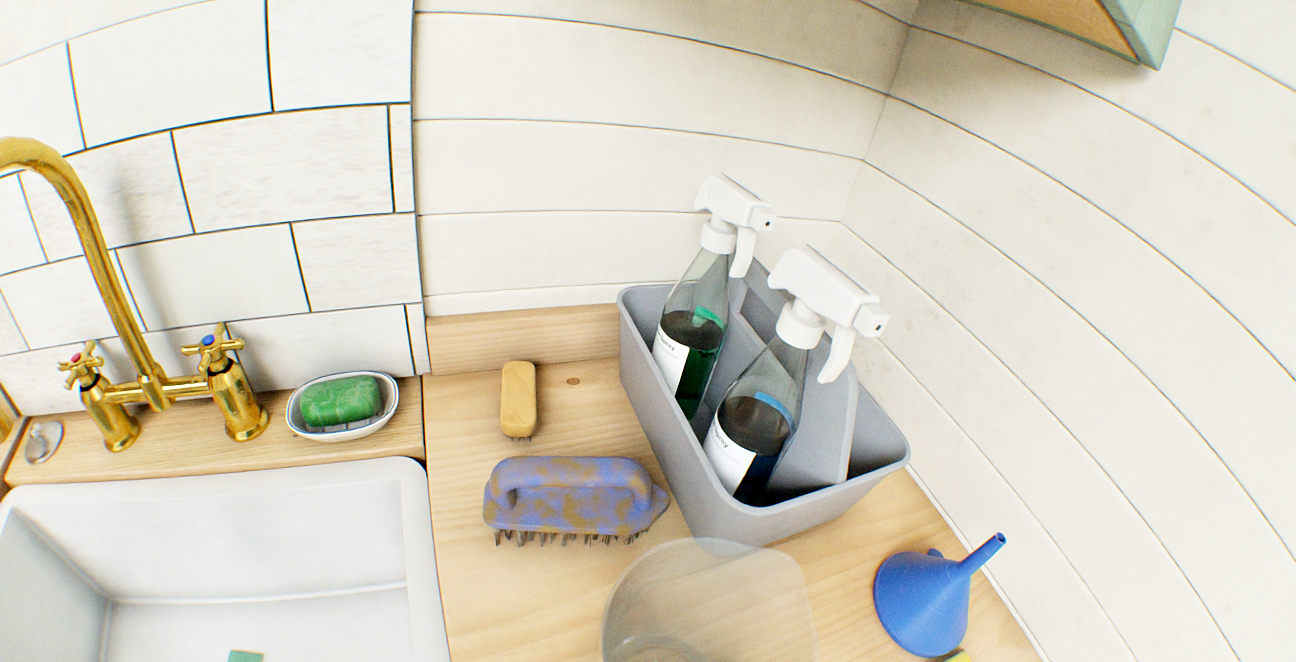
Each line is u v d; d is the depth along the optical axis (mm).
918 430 532
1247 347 191
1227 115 174
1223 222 200
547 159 433
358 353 470
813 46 441
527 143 416
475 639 319
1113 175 287
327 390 431
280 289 389
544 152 428
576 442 490
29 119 165
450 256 460
